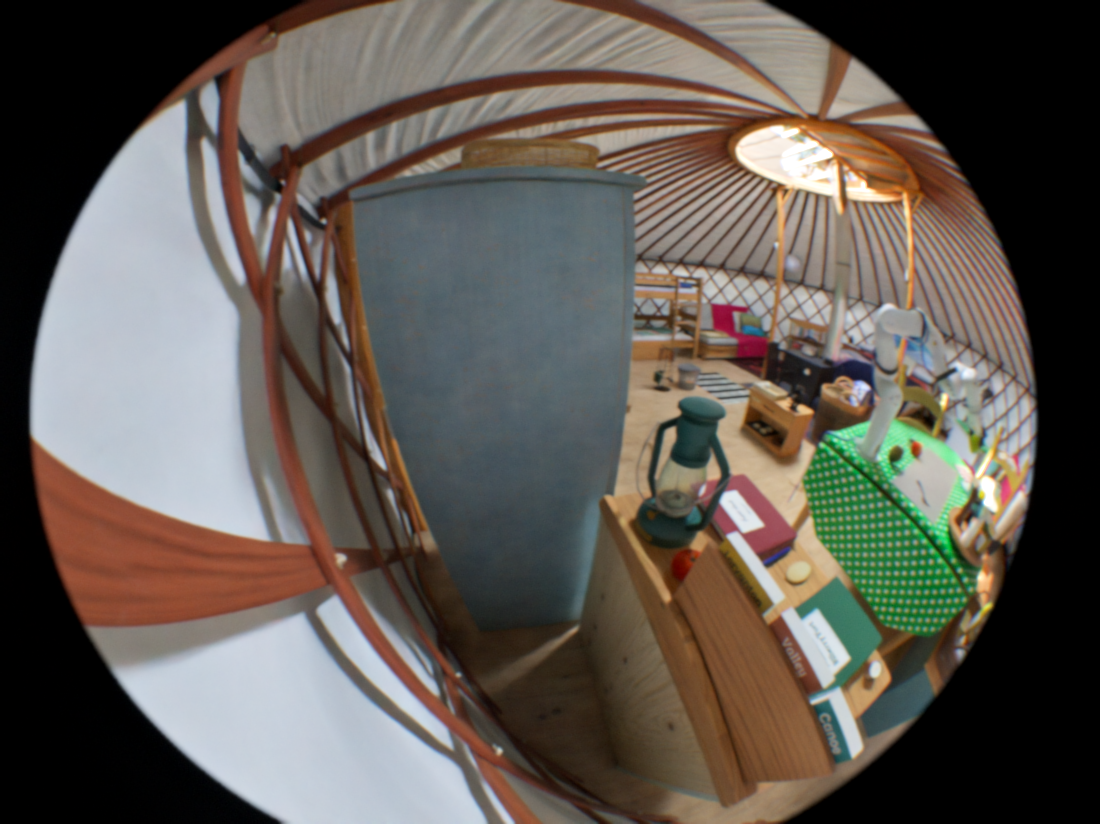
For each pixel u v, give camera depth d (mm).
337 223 772
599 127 1268
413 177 316
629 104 670
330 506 478
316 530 212
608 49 239
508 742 493
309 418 497
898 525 450
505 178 342
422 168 1320
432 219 366
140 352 66
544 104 581
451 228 378
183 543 53
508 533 701
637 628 433
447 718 188
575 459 614
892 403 556
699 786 111
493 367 497
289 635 134
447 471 587
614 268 439
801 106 453
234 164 100
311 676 121
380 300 414
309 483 399
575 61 299
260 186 249
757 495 560
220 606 56
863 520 615
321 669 146
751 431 2199
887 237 1385
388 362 465
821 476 851
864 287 2681
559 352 499
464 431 548
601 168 1795
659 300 5077
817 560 1039
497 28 136
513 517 675
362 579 450
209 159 80
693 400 423
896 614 316
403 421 521
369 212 341
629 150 1504
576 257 425
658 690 322
